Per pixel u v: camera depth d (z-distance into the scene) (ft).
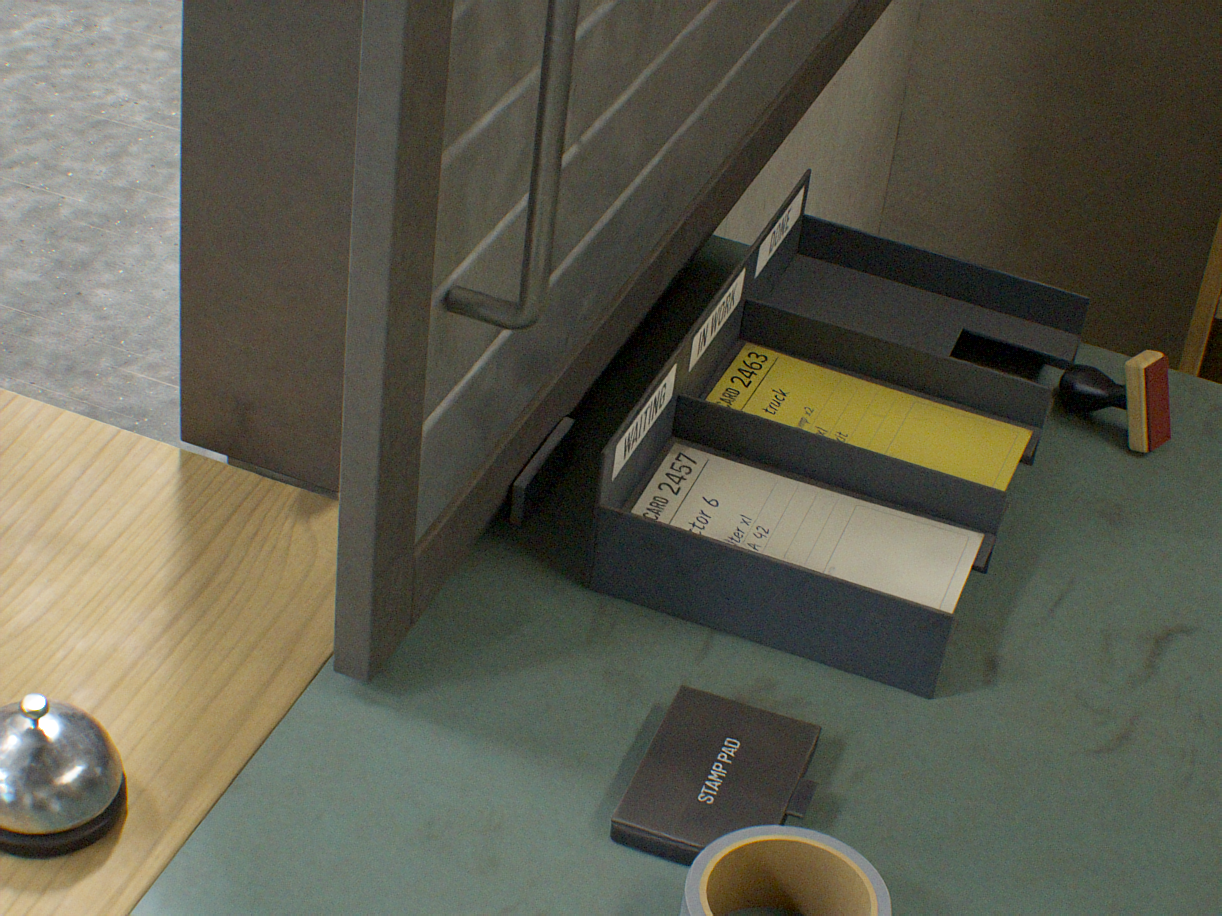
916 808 3.842
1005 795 3.890
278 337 4.218
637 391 4.776
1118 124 7.576
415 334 3.586
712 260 5.247
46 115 11.937
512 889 3.593
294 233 4.075
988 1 7.512
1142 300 7.896
